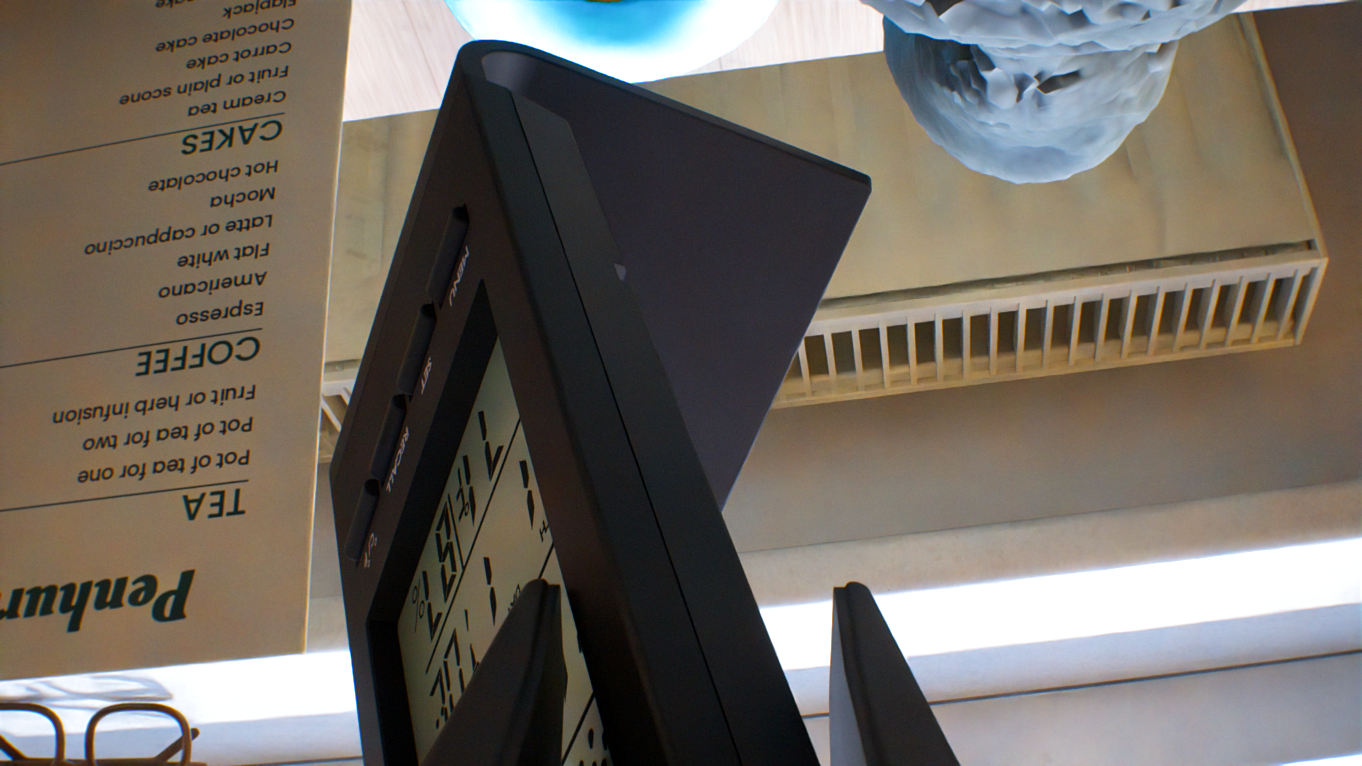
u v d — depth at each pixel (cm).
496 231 17.8
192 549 29.9
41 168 35.4
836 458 81.5
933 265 72.2
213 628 29.0
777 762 12.1
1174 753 82.4
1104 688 84.7
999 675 82.6
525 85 21.9
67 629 29.5
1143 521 72.0
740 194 22.4
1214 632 79.3
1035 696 85.1
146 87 36.1
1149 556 71.4
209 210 33.9
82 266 33.8
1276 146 73.4
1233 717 82.8
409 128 80.9
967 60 21.7
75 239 34.2
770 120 78.4
